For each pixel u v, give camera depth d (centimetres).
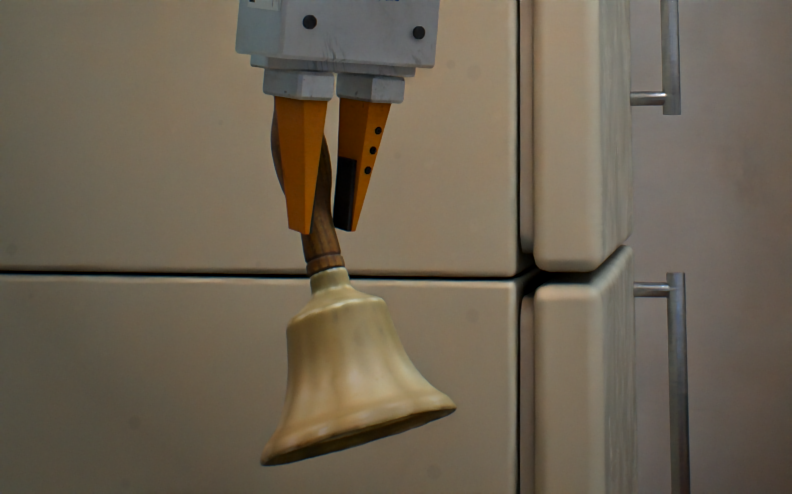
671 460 120.7
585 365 75.7
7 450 81.3
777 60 249.0
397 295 78.5
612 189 90.9
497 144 79.2
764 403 237.4
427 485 76.0
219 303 80.5
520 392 77.2
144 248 82.2
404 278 79.6
